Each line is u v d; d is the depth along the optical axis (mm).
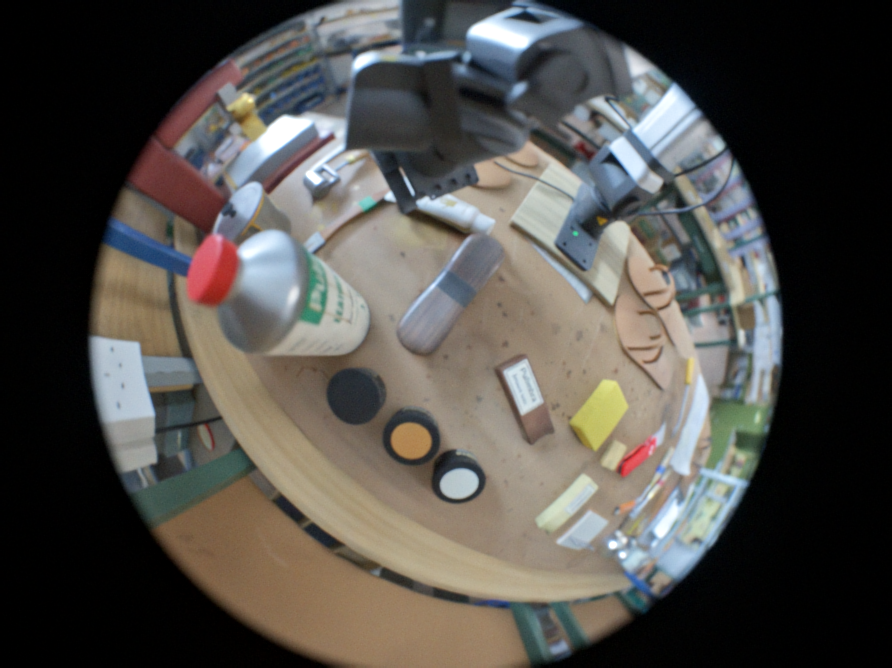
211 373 164
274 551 101
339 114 1371
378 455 251
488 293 272
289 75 572
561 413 260
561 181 280
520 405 235
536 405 235
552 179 279
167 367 121
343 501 193
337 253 274
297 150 330
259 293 91
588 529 227
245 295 86
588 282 266
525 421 234
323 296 138
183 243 243
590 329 271
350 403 217
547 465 252
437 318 225
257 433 175
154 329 126
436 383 261
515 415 249
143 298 105
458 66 52
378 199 273
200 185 187
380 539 170
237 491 133
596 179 171
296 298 107
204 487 82
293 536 143
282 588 58
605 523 227
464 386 261
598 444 226
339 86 1234
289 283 102
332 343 183
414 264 274
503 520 243
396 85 53
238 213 178
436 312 226
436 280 230
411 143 92
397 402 258
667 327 268
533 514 244
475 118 79
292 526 157
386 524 202
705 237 419
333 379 219
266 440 179
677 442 252
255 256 90
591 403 249
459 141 89
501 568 205
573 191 278
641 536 213
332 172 263
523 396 236
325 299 141
